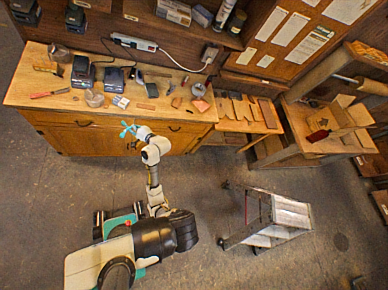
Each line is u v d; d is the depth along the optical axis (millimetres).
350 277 2192
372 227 2740
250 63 1392
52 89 946
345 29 1212
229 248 1673
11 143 1505
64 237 1372
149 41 1094
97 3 708
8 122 1562
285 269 1925
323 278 2048
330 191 2738
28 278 1214
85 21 845
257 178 2320
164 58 1237
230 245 1641
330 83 1807
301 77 1656
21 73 922
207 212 1876
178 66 1321
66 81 994
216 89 1603
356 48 1292
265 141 2352
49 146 1599
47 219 1381
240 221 1971
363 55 1269
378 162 3174
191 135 1454
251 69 1455
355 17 1137
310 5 1029
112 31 1017
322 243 2257
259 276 1791
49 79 963
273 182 2392
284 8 1025
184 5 863
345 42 1297
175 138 1485
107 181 1651
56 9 880
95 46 1088
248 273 1764
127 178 1727
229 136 2156
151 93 1126
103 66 1129
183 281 1535
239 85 1647
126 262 441
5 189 1365
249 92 1771
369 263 2404
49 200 1435
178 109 1203
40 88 925
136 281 1418
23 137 1555
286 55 1363
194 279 1571
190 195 1888
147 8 816
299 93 1667
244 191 1682
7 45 1853
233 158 2315
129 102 1064
